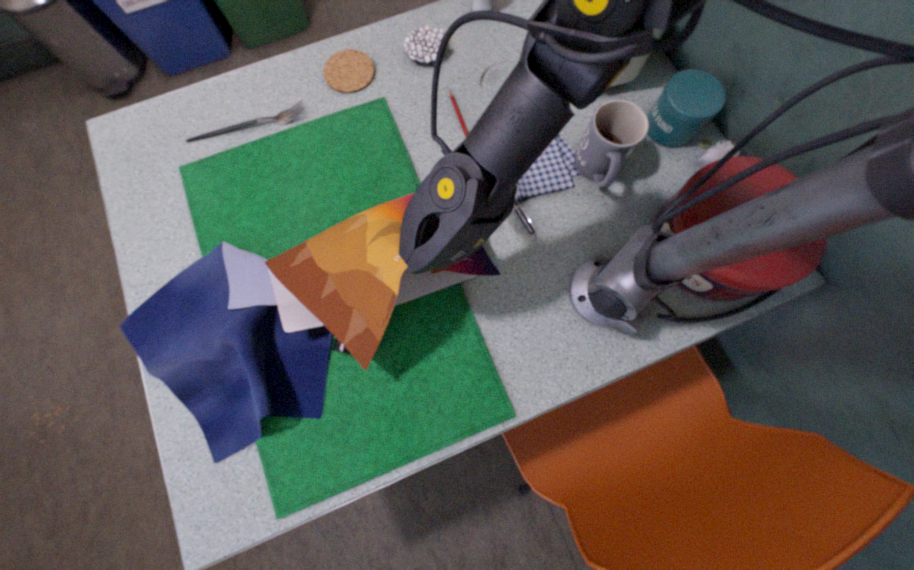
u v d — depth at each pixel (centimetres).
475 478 120.0
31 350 131.5
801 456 59.5
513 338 56.6
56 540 117.0
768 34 52.9
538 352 56.1
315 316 52.9
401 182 62.7
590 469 77.4
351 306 49.6
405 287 58.2
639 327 56.8
